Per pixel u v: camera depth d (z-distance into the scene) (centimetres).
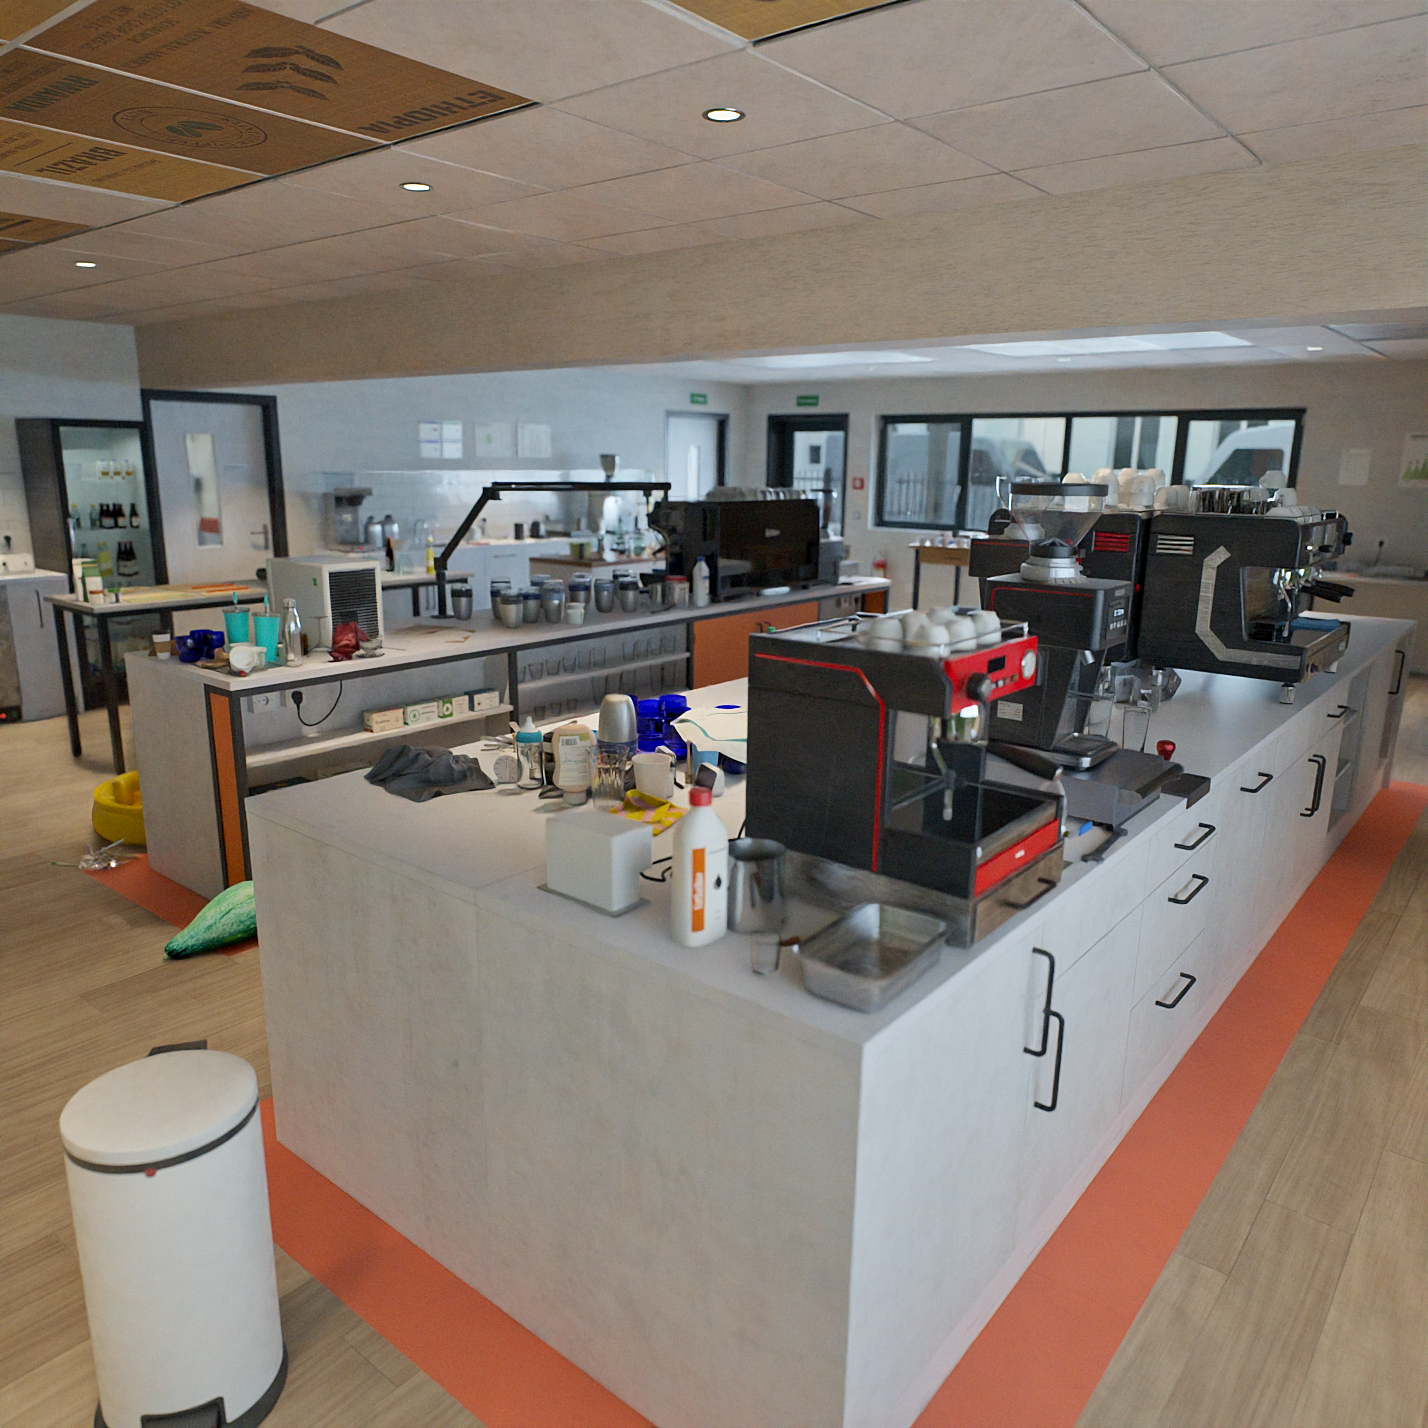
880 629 181.2
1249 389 943.2
